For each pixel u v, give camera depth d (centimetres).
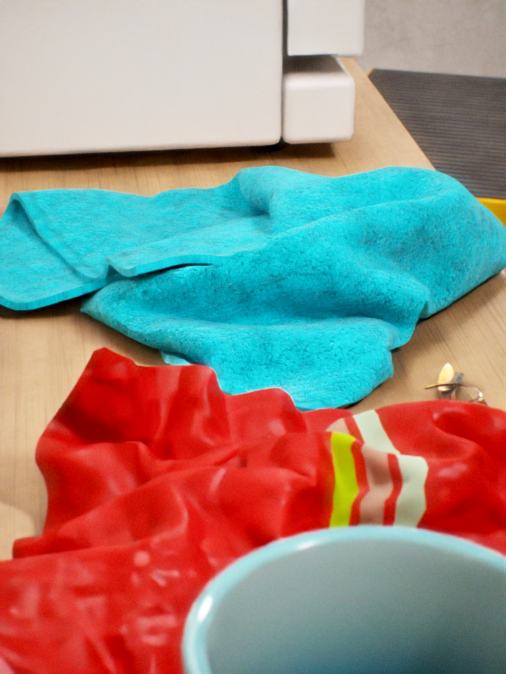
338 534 31.9
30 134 83.1
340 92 84.6
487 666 31.8
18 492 54.5
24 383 62.1
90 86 82.4
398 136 91.2
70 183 83.7
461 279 67.6
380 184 68.0
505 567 30.9
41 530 52.3
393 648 32.9
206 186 83.3
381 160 87.2
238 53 82.7
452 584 31.8
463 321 67.6
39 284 70.2
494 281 71.6
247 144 85.4
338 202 67.1
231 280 62.6
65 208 76.0
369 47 262.4
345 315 64.2
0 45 80.7
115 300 64.2
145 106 83.3
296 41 83.0
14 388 61.7
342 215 63.2
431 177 67.8
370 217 63.5
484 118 179.1
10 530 52.3
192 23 81.6
